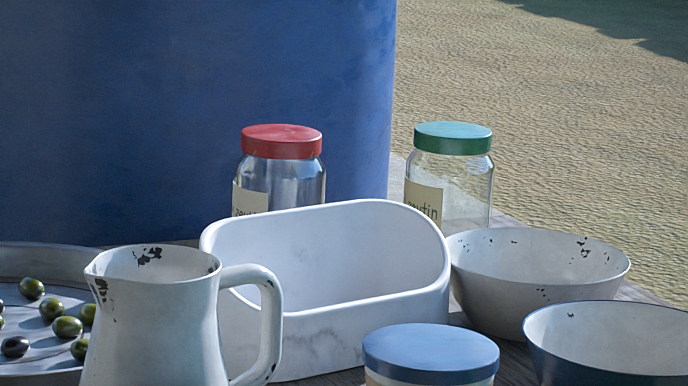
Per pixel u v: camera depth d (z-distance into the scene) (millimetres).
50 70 1569
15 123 1604
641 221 4619
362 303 1222
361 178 1697
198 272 1026
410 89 6284
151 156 1569
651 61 7150
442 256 1295
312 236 1293
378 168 1736
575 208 4719
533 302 1272
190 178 1578
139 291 961
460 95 6220
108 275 1015
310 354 1202
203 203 1587
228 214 1597
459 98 6164
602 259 1373
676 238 4469
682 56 7315
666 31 7990
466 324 1340
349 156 1669
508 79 6581
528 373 1239
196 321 979
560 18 8227
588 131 5720
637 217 4658
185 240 1528
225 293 1181
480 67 6806
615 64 7034
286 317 1184
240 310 1179
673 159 5373
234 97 1568
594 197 4850
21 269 1387
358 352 1228
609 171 5171
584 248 1390
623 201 4822
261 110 1582
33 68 1578
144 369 970
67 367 1192
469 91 6303
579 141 5561
